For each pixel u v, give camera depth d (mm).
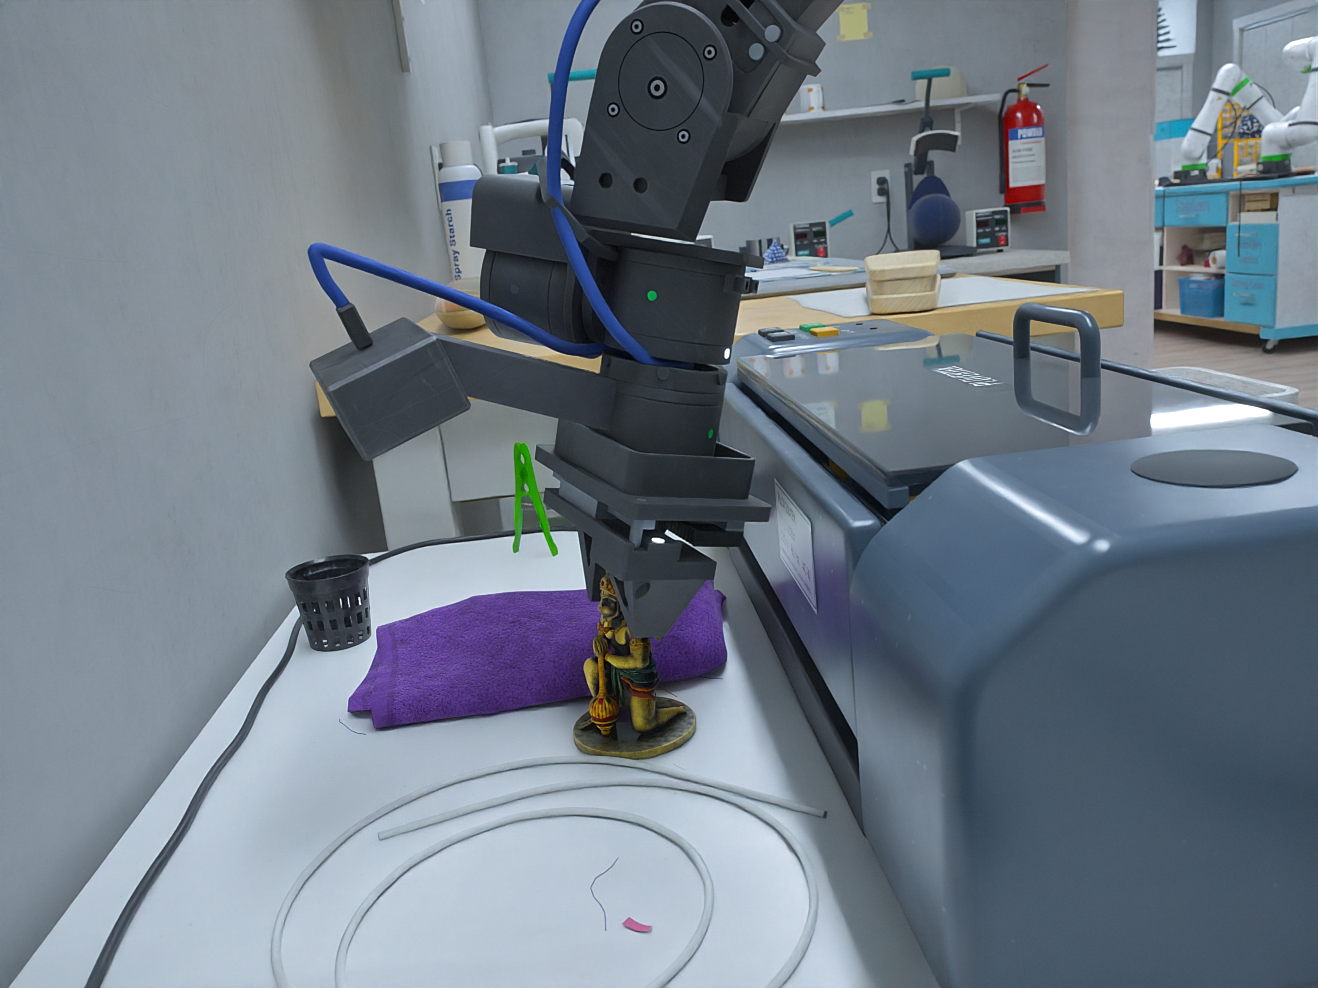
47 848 431
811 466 454
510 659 563
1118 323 930
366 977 361
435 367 403
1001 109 3849
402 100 1655
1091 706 271
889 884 381
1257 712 275
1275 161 5483
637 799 455
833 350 690
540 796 466
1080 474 322
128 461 547
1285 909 291
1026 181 3859
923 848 306
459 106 2586
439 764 505
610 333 438
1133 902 286
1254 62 8217
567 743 512
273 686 619
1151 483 305
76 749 462
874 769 357
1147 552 264
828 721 444
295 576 676
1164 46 9124
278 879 424
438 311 1188
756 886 388
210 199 719
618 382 457
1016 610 268
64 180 514
